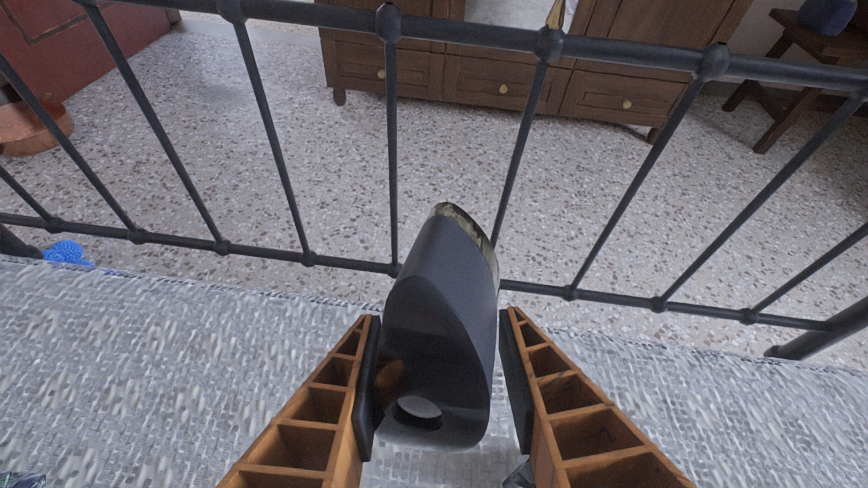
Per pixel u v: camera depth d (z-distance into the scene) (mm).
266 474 64
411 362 73
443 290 73
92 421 339
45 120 449
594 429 74
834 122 349
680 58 319
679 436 373
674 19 1302
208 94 1715
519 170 1514
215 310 415
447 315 72
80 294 427
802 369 428
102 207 1229
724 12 1276
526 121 381
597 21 1331
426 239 85
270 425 72
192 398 355
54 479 308
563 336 436
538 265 1201
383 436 88
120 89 1691
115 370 369
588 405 78
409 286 72
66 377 362
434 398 75
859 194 1572
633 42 321
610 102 1544
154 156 1411
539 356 88
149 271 1083
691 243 1314
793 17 1569
